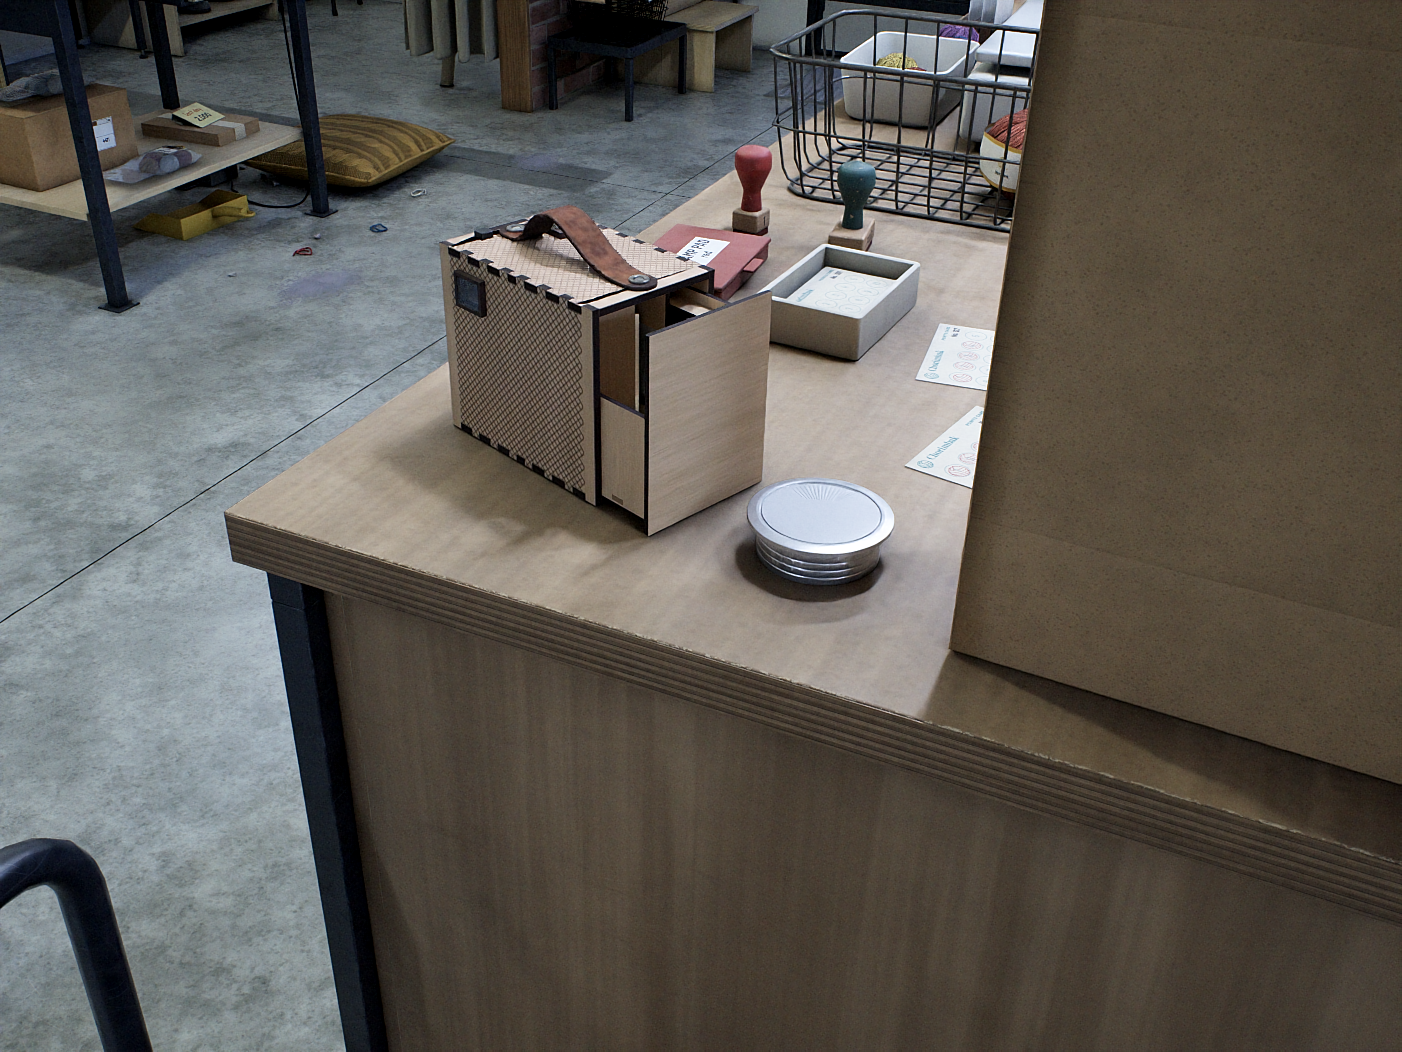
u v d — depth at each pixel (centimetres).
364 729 75.7
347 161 379.0
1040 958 62.5
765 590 64.1
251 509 69.2
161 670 202.5
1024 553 56.4
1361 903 51.6
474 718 71.3
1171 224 47.8
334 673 74.5
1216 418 50.2
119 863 169.9
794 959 69.6
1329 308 46.7
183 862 170.3
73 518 237.7
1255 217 46.4
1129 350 50.5
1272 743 55.2
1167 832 53.8
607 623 61.6
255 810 178.3
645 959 74.7
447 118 453.5
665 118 459.6
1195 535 52.6
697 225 106.3
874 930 66.2
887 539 68.2
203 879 168.0
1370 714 52.7
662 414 64.9
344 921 82.8
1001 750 55.3
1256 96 44.7
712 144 435.5
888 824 62.6
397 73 501.9
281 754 187.6
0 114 309.7
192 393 279.2
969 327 90.7
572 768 69.9
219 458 256.7
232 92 474.6
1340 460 48.8
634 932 74.0
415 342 302.8
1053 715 56.8
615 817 70.3
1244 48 44.2
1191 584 53.6
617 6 443.8
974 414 79.8
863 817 63.0
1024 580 57.0
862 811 62.9
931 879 63.0
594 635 61.9
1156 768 54.2
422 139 399.0
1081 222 49.1
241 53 522.0
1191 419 50.6
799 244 103.2
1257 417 49.5
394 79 494.6
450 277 72.1
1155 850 54.4
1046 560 56.1
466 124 448.1
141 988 154.0
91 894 65.4
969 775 56.6
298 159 383.4
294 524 68.1
